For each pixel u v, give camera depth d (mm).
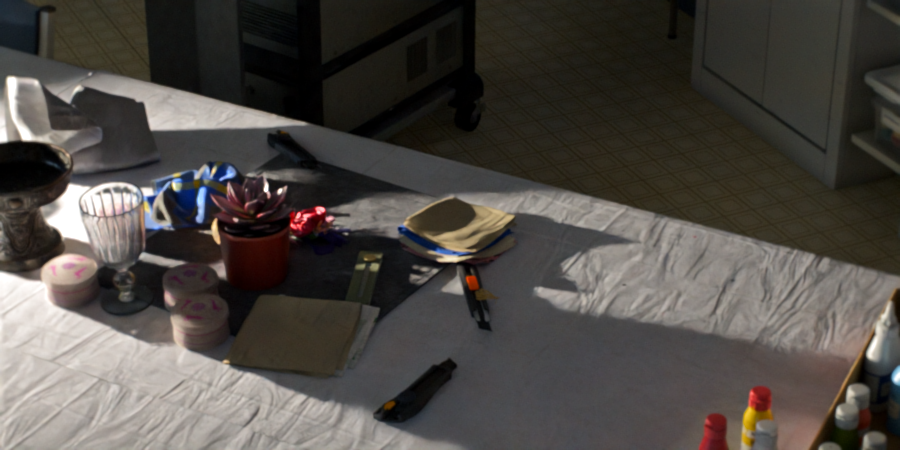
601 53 5273
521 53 5273
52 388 2541
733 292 2751
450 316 2695
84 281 2699
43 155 2855
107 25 5435
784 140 4741
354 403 2512
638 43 5331
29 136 3017
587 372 2575
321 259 2820
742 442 2391
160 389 2538
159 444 2434
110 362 2595
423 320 2686
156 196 2975
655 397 2524
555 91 5066
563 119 4924
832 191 4592
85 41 5340
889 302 2433
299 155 3082
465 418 2483
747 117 4872
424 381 2539
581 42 5336
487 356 2608
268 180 3031
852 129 4535
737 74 4877
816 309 2712
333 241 2845
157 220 2913
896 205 4533
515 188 3020
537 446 2430
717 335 2653
